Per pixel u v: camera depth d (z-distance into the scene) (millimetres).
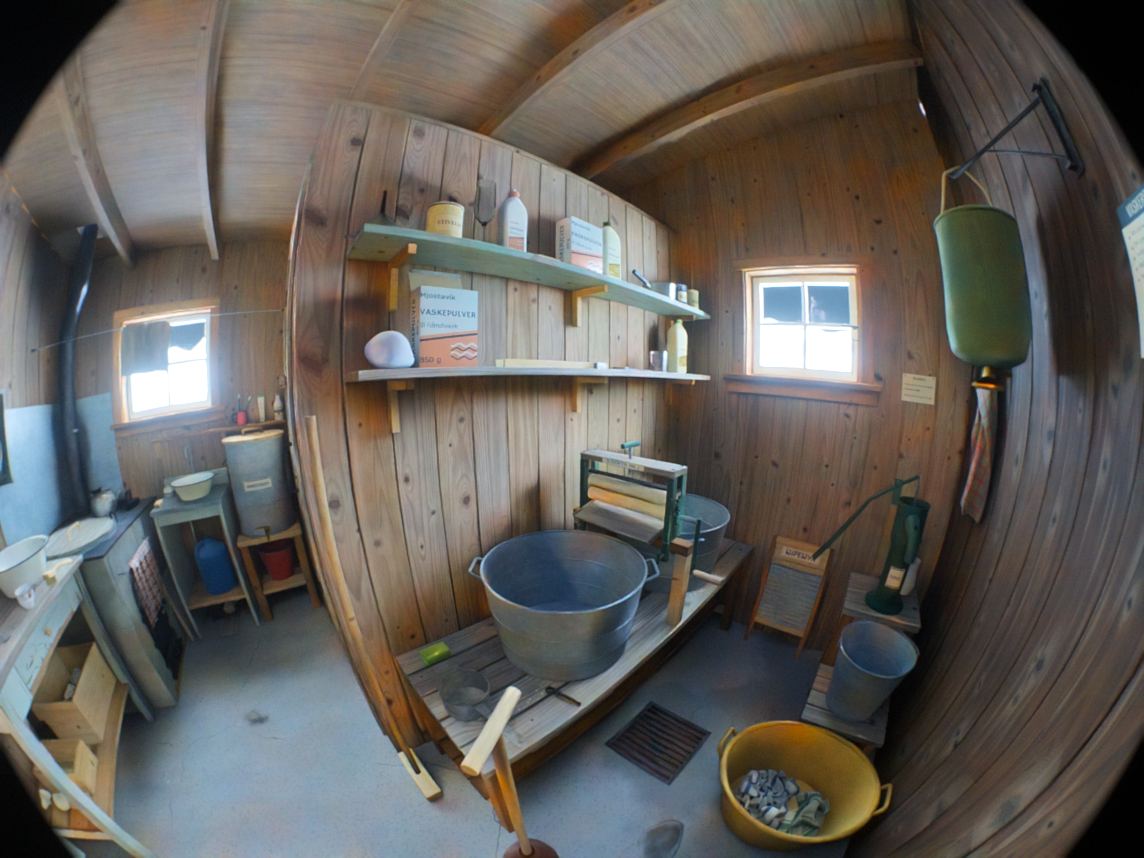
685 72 847
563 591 1216
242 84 421
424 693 761
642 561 986
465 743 626
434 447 932
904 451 1069
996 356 357
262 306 1530
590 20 609
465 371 769
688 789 822
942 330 864
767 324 1503
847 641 932
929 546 995
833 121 893
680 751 991
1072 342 177
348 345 723
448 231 710
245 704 894
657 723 1187
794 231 1230
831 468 1322
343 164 586
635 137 1265
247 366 1539
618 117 1156
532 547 1174
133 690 489
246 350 1516
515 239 869
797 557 1447
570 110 1099
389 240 612
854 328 1193
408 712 943
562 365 1068
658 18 583
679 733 1082
